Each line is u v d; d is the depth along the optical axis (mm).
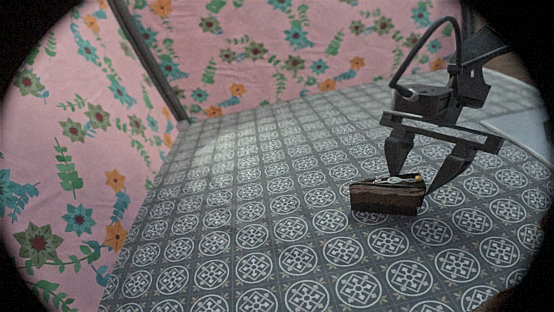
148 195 567
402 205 344
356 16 721
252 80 849
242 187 511
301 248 352
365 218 372
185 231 436
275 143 643
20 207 268
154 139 692
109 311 320
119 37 632
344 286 289
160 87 800
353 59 825
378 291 274
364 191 348
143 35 701
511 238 277
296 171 516
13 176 269
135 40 685
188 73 807
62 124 380
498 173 377
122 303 330
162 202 530
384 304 259
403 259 300
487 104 575
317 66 834
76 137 406
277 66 822
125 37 667
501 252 267
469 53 238
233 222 429
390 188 326
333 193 434
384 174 446
